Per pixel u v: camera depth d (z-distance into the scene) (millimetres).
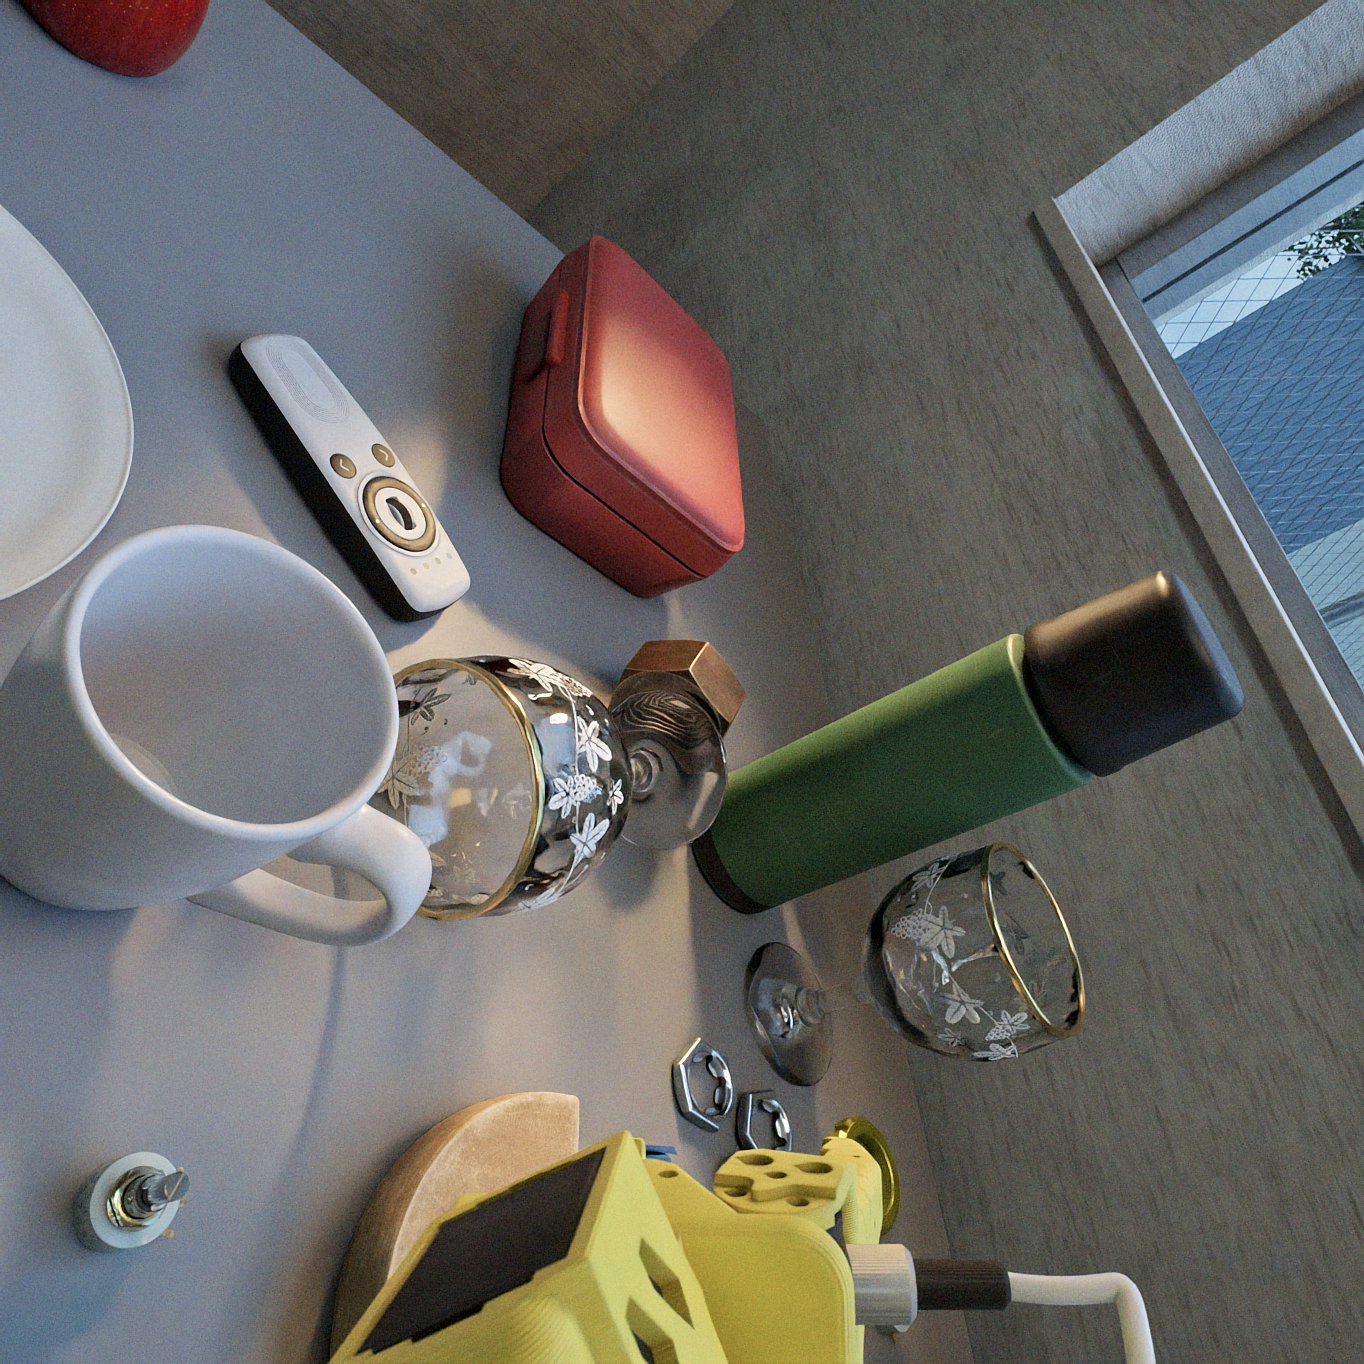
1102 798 589
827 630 784
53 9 398
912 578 744
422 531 424
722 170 1132
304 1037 307
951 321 807
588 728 333
